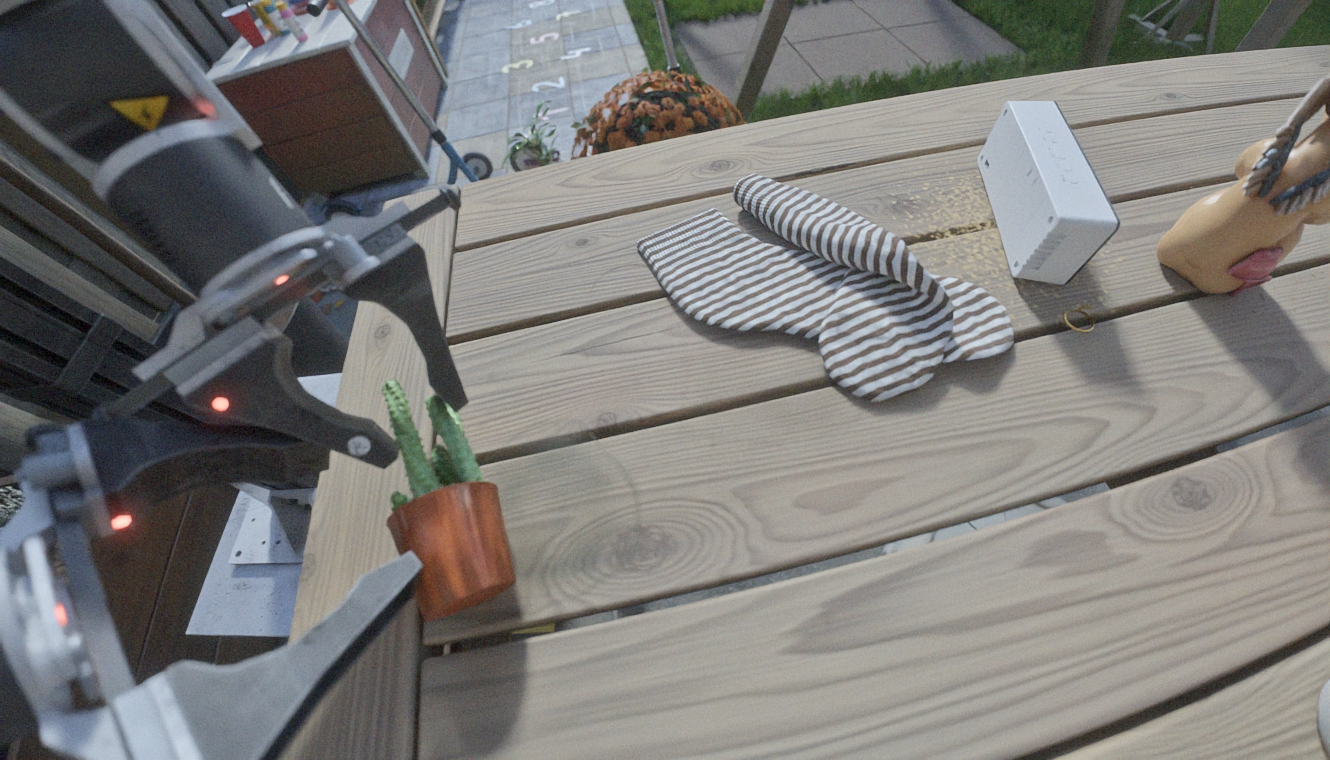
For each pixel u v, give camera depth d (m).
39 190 0.608
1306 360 0.238
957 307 0.273
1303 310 0.256
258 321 0.183
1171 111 0.383
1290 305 0.260
